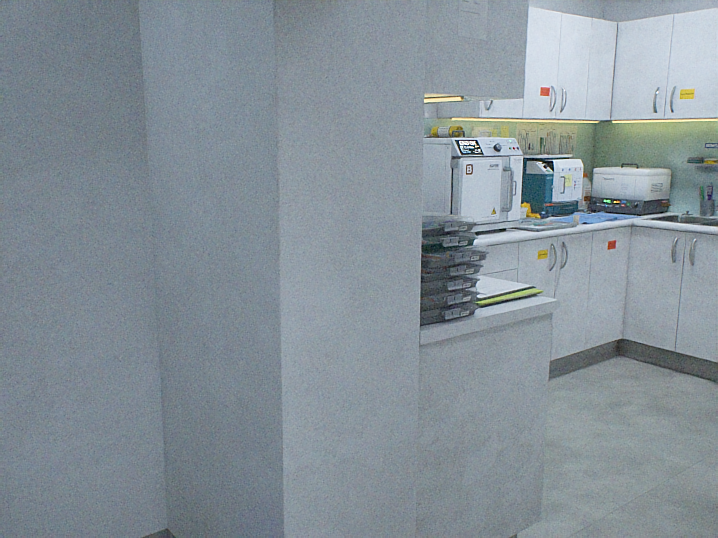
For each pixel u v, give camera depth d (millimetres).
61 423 1949
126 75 1913
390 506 1796
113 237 1958
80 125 1858
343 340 1611
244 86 1497
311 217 1501
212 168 1666
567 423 3349
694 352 3972
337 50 1476
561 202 4433
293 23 1400
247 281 1591
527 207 4333
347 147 1532
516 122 4396
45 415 1918
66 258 1888
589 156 4943
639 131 4679
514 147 3558
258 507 1678
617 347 4430
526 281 3636
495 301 2046
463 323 1864
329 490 1655
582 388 3815
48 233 1849
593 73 4283
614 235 4091
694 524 2494
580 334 4029
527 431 2149
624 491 2716
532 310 2047
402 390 1758
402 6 1568
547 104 4053
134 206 1982
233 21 1502
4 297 1807
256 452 1654
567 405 3572
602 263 4058
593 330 4108
